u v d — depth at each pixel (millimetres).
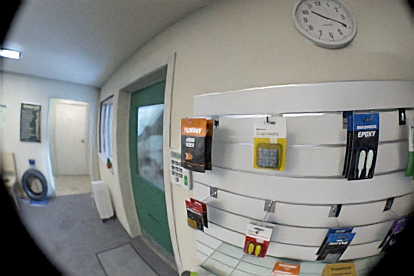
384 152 183
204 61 629
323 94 330
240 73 518
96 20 605
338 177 278
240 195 450
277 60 438
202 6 683
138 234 1235
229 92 518
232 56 544
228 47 559
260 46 477
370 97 233
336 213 243
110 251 748
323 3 311
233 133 493
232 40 551
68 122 2327
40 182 823
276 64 439
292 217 329
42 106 1173
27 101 854
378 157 196
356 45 264
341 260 152
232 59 543
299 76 392
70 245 457
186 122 448
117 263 620
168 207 684
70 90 1724
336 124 300
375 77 227
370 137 161
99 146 2119
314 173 321
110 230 1119
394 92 170
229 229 455
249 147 454
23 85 740
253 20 499
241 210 437
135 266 684
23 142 714
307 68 376
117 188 1327
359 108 257
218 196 500
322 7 316
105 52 1066
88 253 533
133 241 1085
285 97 400
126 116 1411
